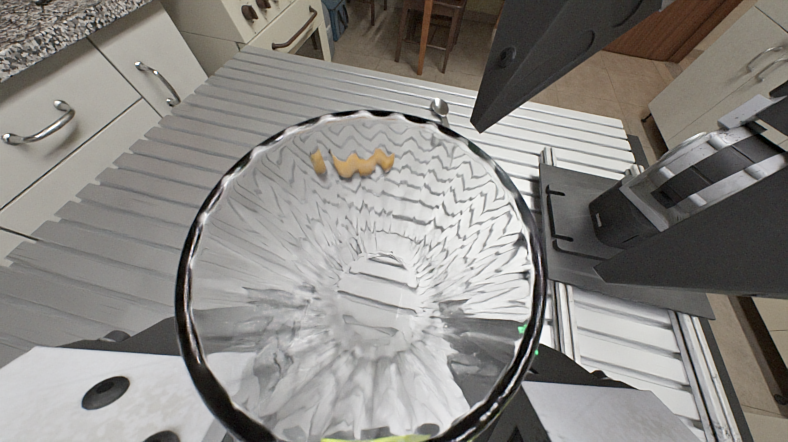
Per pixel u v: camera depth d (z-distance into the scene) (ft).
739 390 3.198
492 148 1.662
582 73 6.922
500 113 0.283
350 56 6.656
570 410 0.198
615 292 1.116
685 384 1.028
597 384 0.235
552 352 0.288
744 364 3.359
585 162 1.647
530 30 0.235
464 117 1.840
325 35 3.615
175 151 1.487
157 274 1.158
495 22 8.120
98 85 1.693
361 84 1.946
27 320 0.999
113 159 1.865
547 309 1.144
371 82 1.958
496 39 0.268
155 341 0.198
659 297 1.116
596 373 0.256
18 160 1.432
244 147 1.535
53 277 1.124
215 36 2.284
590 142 1.767
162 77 1.943
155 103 2.057
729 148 0.769
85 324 1.032
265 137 1.589
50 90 1.491
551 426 0.183
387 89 1.930
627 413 0.205
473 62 6.875
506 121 1.814
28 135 1.447
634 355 1.067
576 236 1.215
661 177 0.911
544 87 0.273
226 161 1.471
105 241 1.183
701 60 4.752
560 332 1.050
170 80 2.131
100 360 0.166
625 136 1.808
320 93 1.850
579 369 0.258
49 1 1.516
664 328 1.170
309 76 1.950
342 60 6.535
